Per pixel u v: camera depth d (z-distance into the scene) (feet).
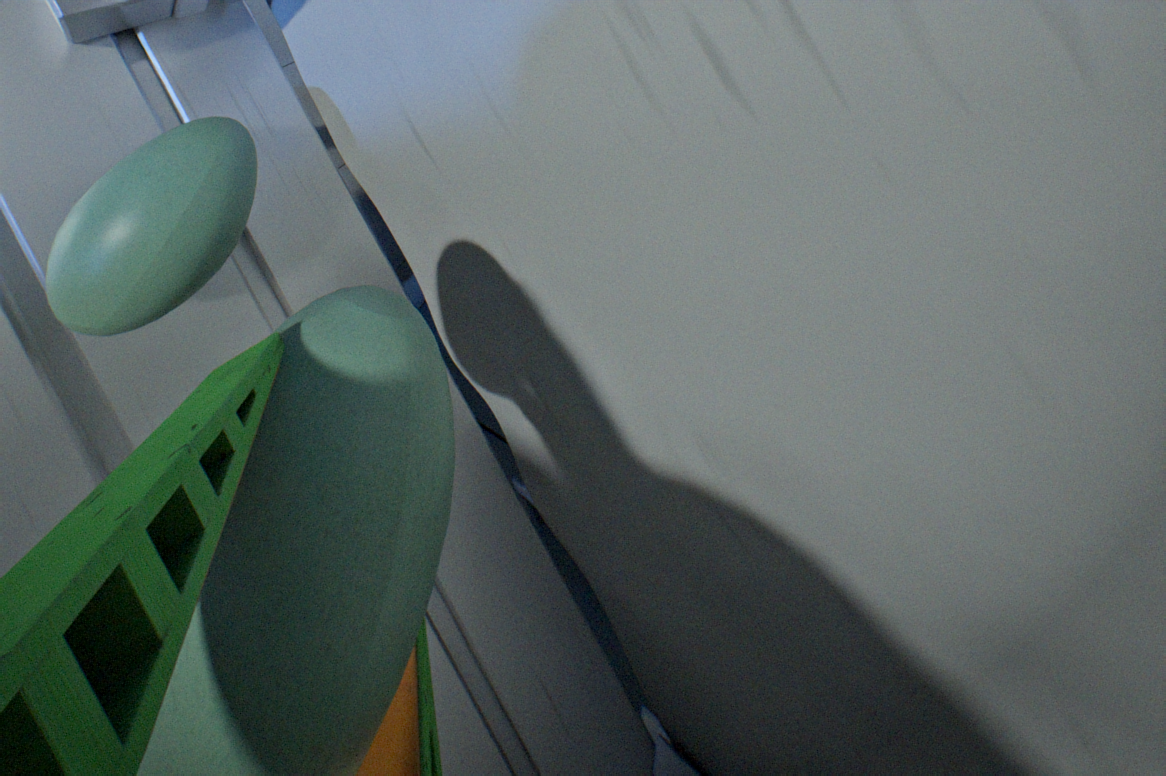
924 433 0.276
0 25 0.526
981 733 0.331
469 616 0.611
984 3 0.183
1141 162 0.176
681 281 0.365
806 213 0.274
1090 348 0.210
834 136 0.243
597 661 0.706
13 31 0.532
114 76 0.582
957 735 0.344
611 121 0.338
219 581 0.189
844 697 0.406
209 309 0.553
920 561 0.297
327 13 0.621
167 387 0.500
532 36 0.363
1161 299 0.188
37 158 0.502
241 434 0.199
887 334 0.270
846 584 0.358
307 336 0.270
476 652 0.601
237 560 0.192
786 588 0.420
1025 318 0.222
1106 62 0.169
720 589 0.485
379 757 0.218
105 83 0.573
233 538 0.196
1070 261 0.203
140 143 0.573
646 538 0.553
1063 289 0.208
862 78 0.222
